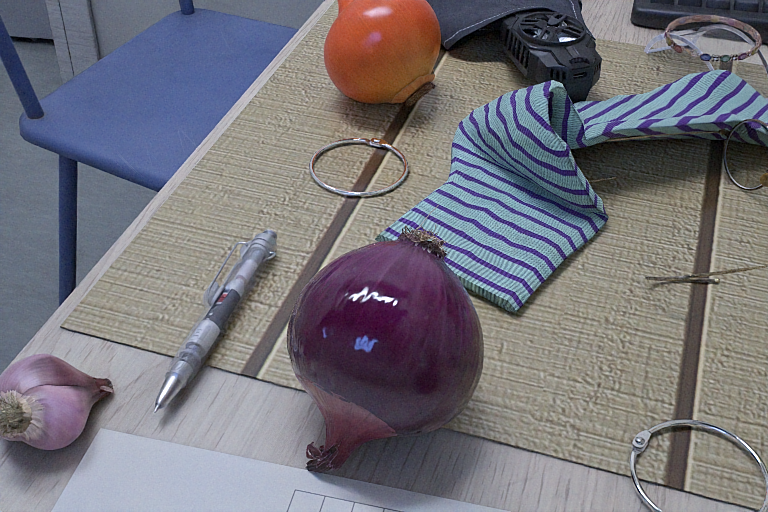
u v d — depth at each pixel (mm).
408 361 356
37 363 396
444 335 362
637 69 653
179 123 1114
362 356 355
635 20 703
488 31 684
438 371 361
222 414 417
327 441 387
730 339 457
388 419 366
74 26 1811
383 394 358
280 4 1660
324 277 378
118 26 1795
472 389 381
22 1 2127
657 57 667
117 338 449
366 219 521
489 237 498
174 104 1146
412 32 564
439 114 604
